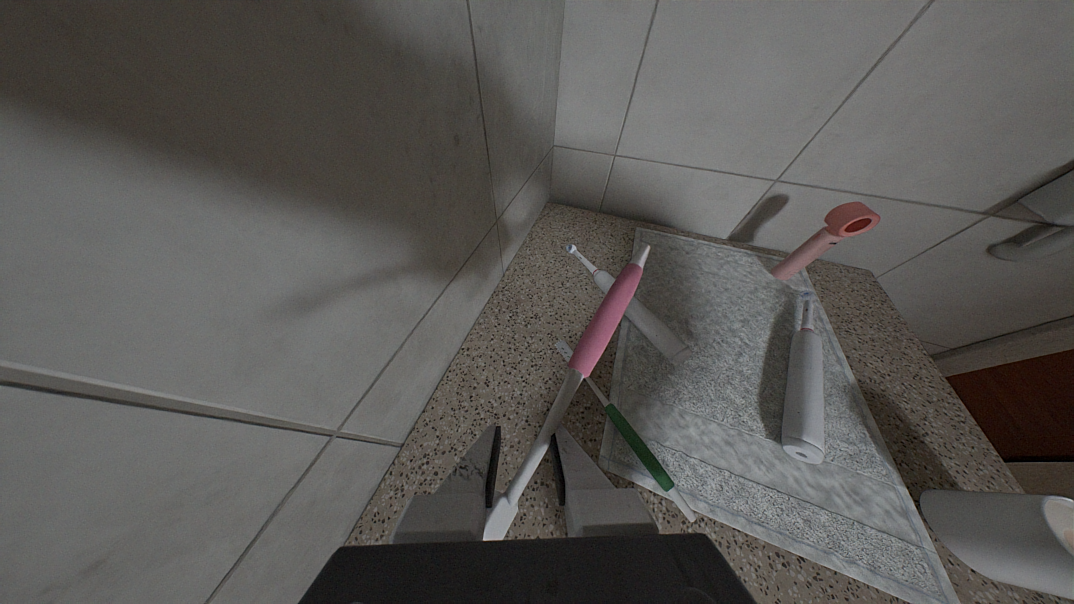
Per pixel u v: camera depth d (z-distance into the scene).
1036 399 0.876
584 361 0.110
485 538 0.077
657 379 0.273
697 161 0.382
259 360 0.106
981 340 0.431
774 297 0.346
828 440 0.237
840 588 0.181
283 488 0.133
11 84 0.050
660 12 0.285
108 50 0.058
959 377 1.056
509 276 0.374
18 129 0.052
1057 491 0.758
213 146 0.077
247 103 0.081
